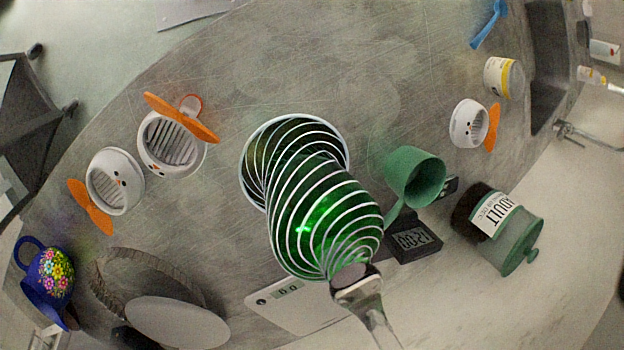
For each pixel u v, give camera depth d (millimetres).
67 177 197
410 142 337
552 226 369
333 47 254
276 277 362
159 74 207
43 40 522
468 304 372
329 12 236
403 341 378
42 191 181
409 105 313
